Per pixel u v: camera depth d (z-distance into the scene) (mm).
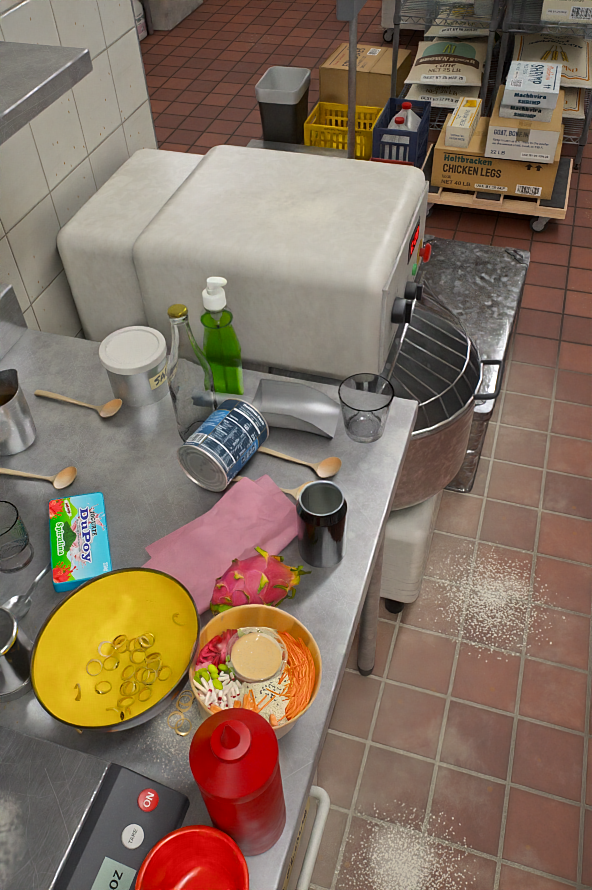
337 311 1277
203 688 829
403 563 1766
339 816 1633
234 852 706
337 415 1208
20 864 709
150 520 1079
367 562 1017
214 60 4659
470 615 1957
